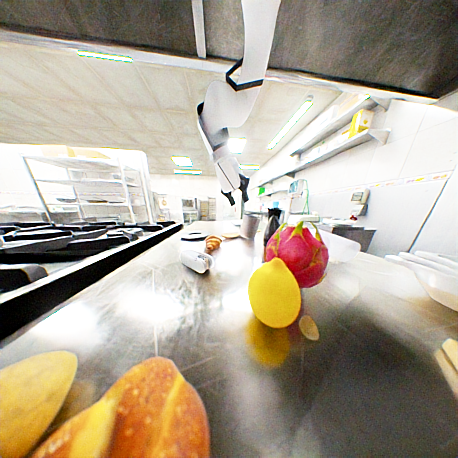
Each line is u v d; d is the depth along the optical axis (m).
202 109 0.288
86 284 0.202
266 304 0.098
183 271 0.221
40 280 0.157
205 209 5.340
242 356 0.095
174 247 0.355
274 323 0.099
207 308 0.140
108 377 0.082
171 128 2.161
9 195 1.998
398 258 0.177
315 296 0.161
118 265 0.269
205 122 0.284
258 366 0.089
